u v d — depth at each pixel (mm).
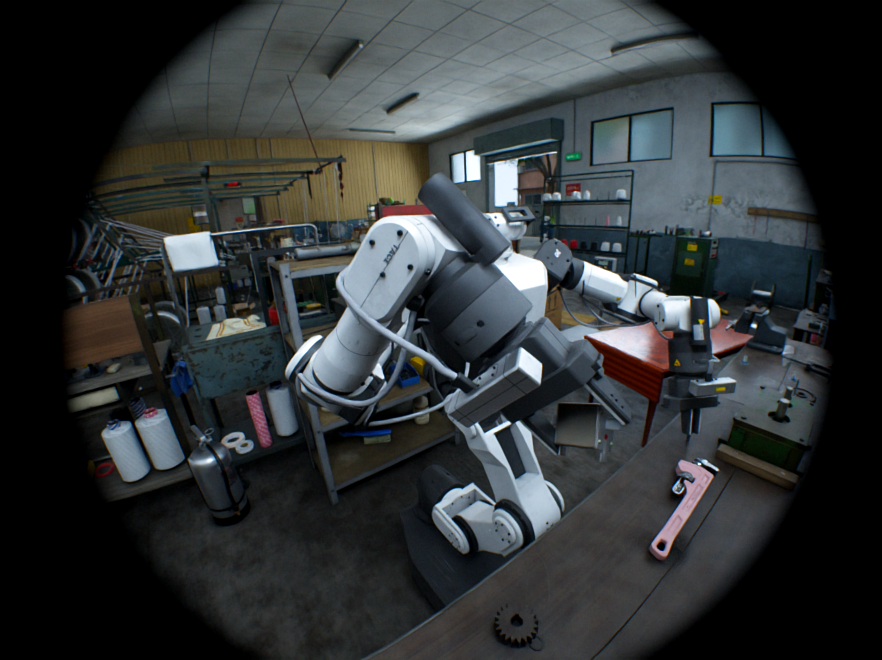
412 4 2995
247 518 1535
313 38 3492
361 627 1072
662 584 412
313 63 4170
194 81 3986
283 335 1601
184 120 5539
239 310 4620
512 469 931
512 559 480
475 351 310
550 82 5360
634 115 5459
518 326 314
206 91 4449
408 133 8864
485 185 8742
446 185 304
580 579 439
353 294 325
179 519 1494
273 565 1301
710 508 522
